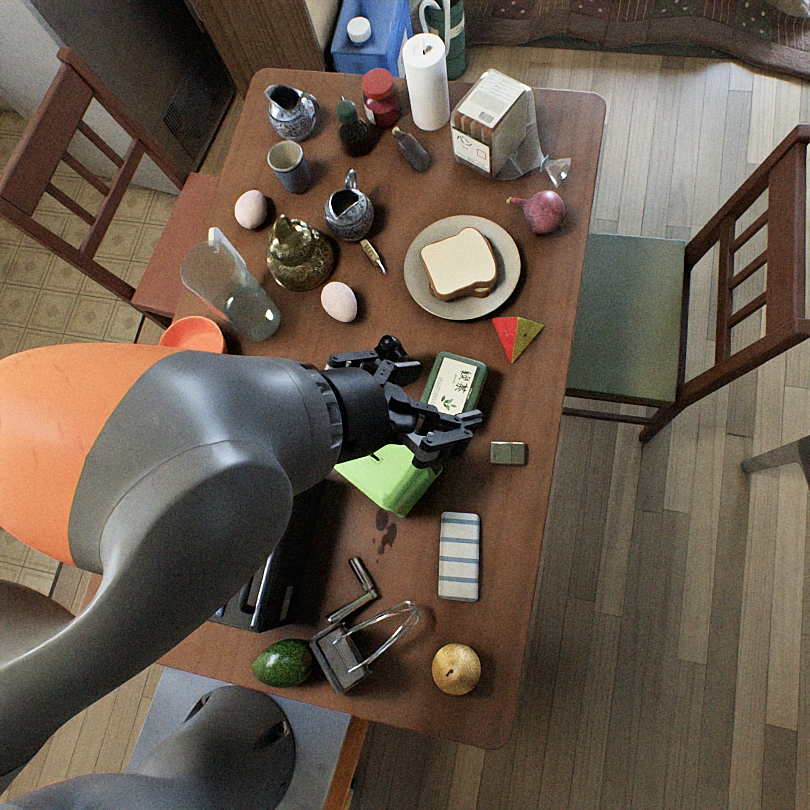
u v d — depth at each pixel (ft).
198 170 6.610
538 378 3.143
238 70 5.961
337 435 1.282
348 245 3.492
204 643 2.983
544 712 4.771
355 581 2.977
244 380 1.096
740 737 4.563
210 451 0.907
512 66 6.482
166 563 0.862
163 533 0.844
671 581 4.917
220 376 1.042
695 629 4.799
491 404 3.136
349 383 1.375
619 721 4.690
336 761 3.298
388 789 4.756
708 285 5.556
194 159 6.450
